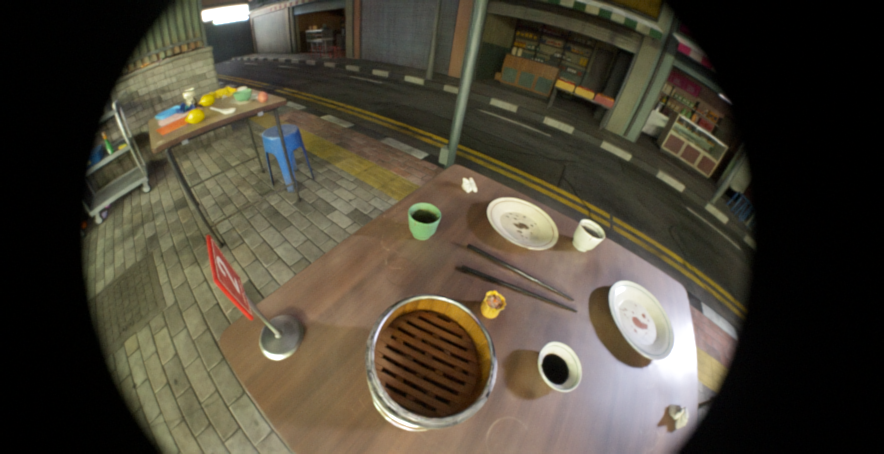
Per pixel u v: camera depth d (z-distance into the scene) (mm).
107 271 944
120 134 1338
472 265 439
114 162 1386
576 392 281
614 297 392
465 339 254
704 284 1459
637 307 391
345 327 328
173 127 828
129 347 713
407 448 228
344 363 292
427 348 242
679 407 228
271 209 1567
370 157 2244
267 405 237
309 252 1335
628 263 489
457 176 675
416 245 461
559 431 244
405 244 460
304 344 302
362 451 220
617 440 224
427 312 293
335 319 335
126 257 1062
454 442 236
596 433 236
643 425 233
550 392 283
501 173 2298
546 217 549
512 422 254
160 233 1264
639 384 282
